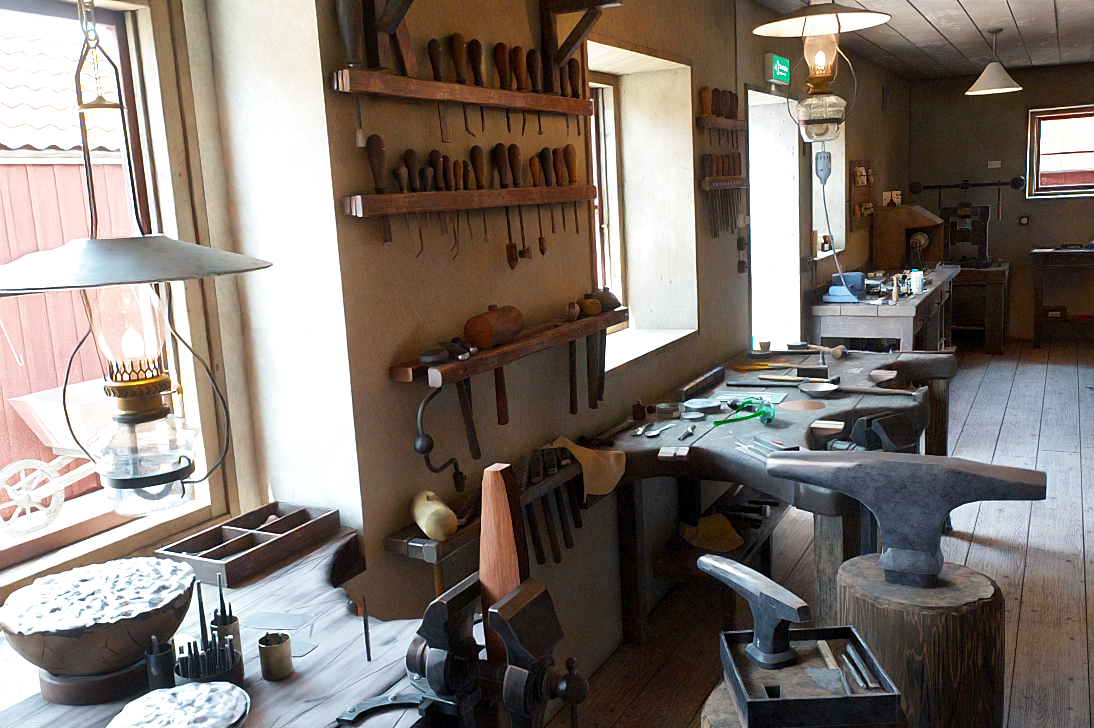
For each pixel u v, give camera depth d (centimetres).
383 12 205.9
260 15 202.1
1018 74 865.0
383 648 155.2
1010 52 731.6
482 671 131.8
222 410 215.8
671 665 326.1
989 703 205.1
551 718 297.2
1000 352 832.4
